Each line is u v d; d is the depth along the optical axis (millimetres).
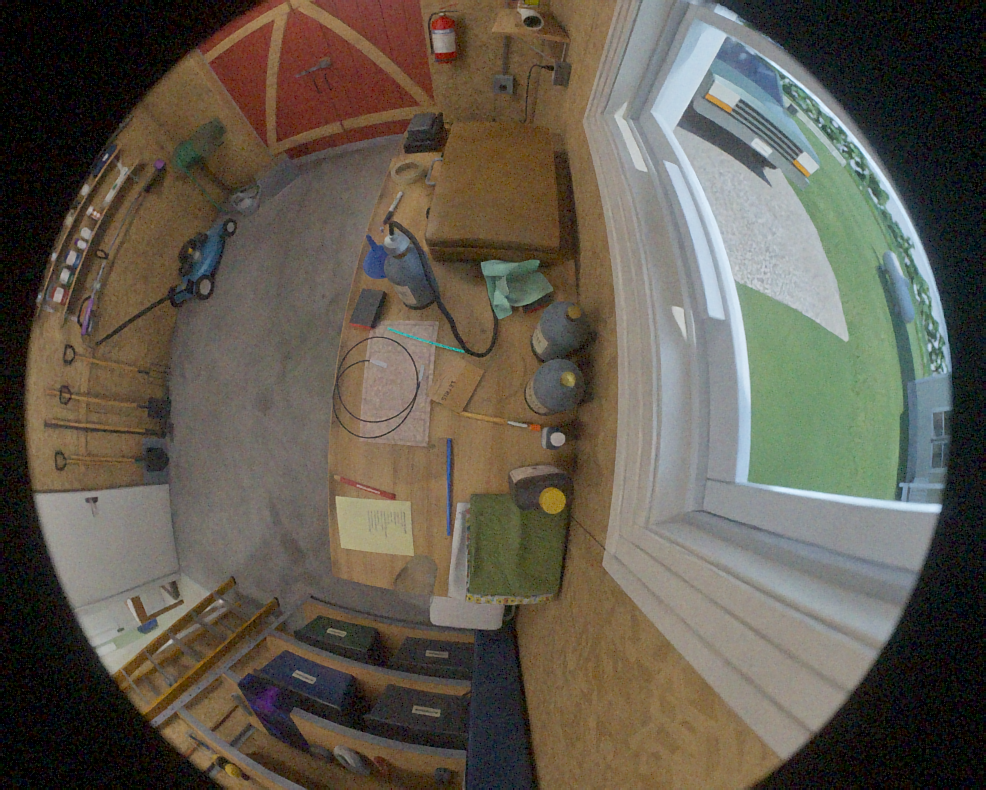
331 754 443
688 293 318
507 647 1037
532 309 682
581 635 438
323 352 1610
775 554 145
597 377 558
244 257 1684
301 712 520
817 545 108
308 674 804
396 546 651
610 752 174
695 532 259
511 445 675
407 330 692
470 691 762
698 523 274
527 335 696
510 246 624
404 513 659
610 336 493
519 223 610
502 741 479
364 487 658
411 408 673
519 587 601
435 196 618
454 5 445
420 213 728
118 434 994
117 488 856
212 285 1632
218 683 582
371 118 1509
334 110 1322
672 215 330
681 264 324
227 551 1485
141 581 848
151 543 1136
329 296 1641
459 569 633
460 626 1101
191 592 1421
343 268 1658
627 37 153
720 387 281
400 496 664
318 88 1019
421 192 736
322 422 1575
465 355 691
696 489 297
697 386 309
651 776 81
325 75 906
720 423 279
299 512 1527
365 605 1479
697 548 214
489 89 1246
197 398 1585
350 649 1094
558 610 616
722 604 147
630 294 380
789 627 71
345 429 673
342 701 712
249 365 1605
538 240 606
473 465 671
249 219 1724
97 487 652
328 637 1148
